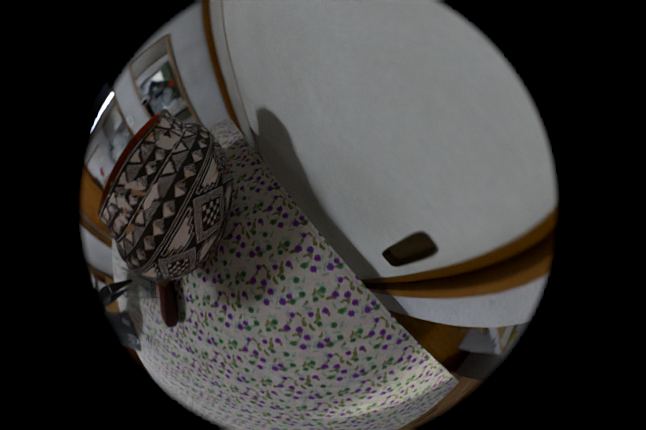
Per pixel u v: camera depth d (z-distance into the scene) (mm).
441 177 99
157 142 108
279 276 300
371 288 390
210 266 300
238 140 519
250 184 413
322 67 124
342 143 192
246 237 340
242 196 394
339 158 219
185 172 150
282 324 250
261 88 282
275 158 566
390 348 212
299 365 200
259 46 162
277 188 404
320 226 573
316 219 562
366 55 79
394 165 141
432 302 168
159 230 117
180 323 205
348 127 163
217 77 739
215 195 207
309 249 329
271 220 361
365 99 117
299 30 92
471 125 52
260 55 184
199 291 265
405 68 65
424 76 59
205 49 436
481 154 56
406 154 120
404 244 223
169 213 129
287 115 269
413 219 157
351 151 187
